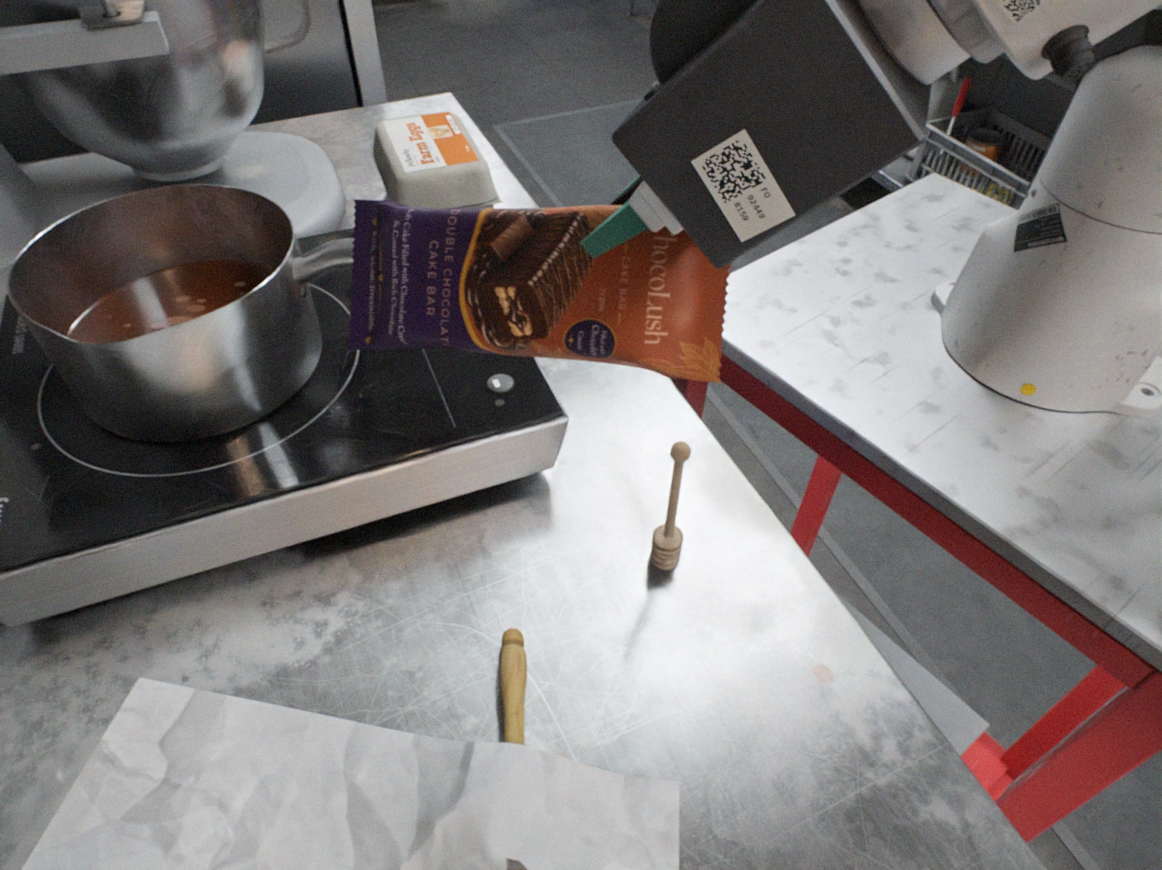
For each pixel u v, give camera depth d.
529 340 0.344
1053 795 0.557
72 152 0.988
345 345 0.565
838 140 0.231
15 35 0.517
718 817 0.403
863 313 0.651
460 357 0.556
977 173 2.066
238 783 0.412
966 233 0.739
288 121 0.960
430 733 0.432
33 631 0.474
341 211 0.761
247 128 0.946
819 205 0.247
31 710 0.439
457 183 0.742
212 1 0.592
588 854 0.381
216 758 0.421
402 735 0.429
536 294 0.341
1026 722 1.357
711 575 0.505
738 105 0.236
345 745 0.426
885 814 0.404
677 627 0.479
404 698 0.446
